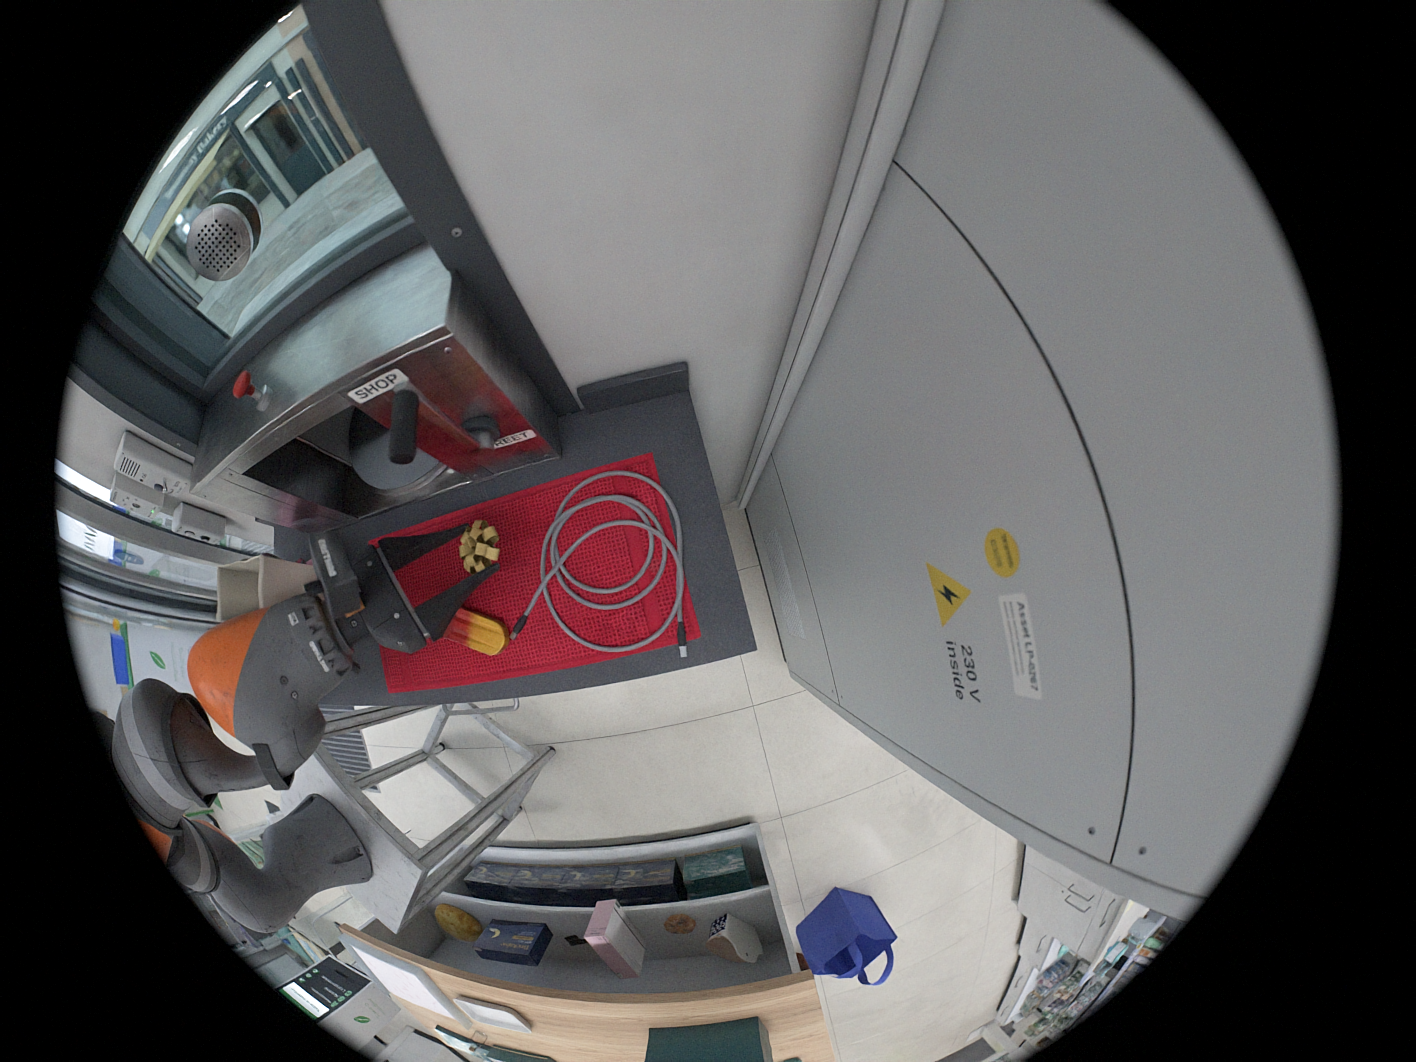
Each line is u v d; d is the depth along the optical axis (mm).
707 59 153
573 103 169
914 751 419
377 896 355
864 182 240
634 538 523
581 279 342
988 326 205
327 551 241
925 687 385
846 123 212
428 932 547
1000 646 253
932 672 368
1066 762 161
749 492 1170
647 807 1190
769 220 318
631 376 521
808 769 1225
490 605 498
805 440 639
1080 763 147
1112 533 139
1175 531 93
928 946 872
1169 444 92
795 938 979
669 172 249
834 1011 747
